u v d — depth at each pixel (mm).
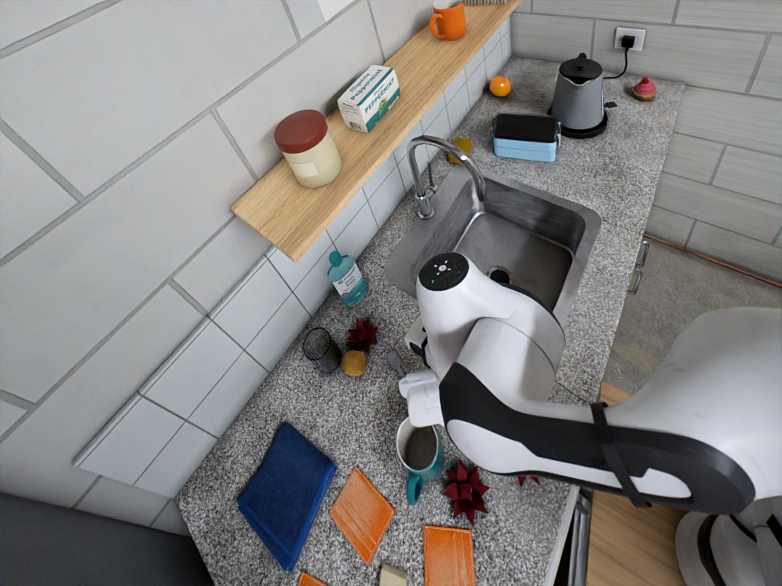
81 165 543
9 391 535
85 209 558
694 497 269
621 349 1502
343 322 973
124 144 580
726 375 278
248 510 726
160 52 591
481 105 1485
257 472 775
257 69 729
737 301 1526
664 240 1768
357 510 699
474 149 1316
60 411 592
